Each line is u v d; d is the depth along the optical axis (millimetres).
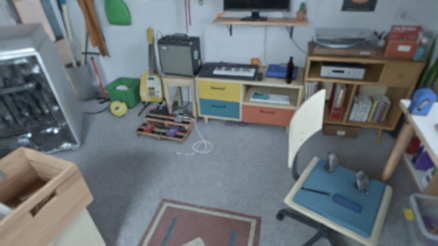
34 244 967
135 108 2899
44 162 1161
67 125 2160
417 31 1764
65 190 1051
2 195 1136
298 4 2092
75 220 1163
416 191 1761
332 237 1397
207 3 2287
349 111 2172
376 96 2052
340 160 2048
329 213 1130
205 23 2396
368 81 1894
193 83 2380
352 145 2196
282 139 2307
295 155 1294
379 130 2114
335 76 1951
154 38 2633
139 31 2634
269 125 2500
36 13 4909
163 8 2425
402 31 1791
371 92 2293
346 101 2090
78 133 2335
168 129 2355
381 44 1998
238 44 2424
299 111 1100
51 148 2219
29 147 2126
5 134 2012
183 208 1720
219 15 2211
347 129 2240
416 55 1702
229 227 1586
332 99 2168
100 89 3260
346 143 2221
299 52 2310
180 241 1523
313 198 1201
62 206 1052
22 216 902
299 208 1196
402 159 2024
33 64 1840
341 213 1127
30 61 1820
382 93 2271
